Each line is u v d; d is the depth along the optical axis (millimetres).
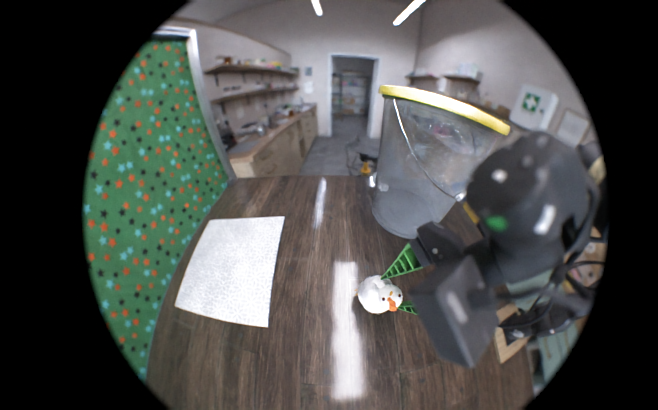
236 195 553
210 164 470
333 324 274
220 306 258
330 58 2225
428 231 142
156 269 218
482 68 838
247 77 1167
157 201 240
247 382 156
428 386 165
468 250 112
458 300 63
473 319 58
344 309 299
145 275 175
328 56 2187
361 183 634
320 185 612
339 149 3044
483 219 63
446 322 60
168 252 274
